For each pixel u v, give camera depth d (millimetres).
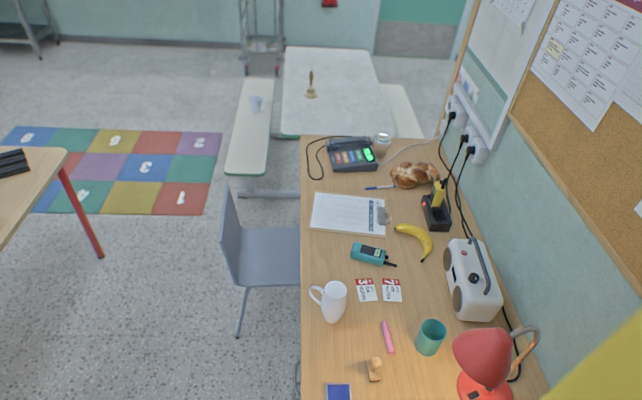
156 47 4398
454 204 1672
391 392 1086
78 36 4316
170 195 2662
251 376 1830
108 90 3642
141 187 2701
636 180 846
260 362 1881
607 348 336
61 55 4103
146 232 2423
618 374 324
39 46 4223
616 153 899
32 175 1676
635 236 845
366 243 1479
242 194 2678
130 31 4313
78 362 1823
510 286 1350
